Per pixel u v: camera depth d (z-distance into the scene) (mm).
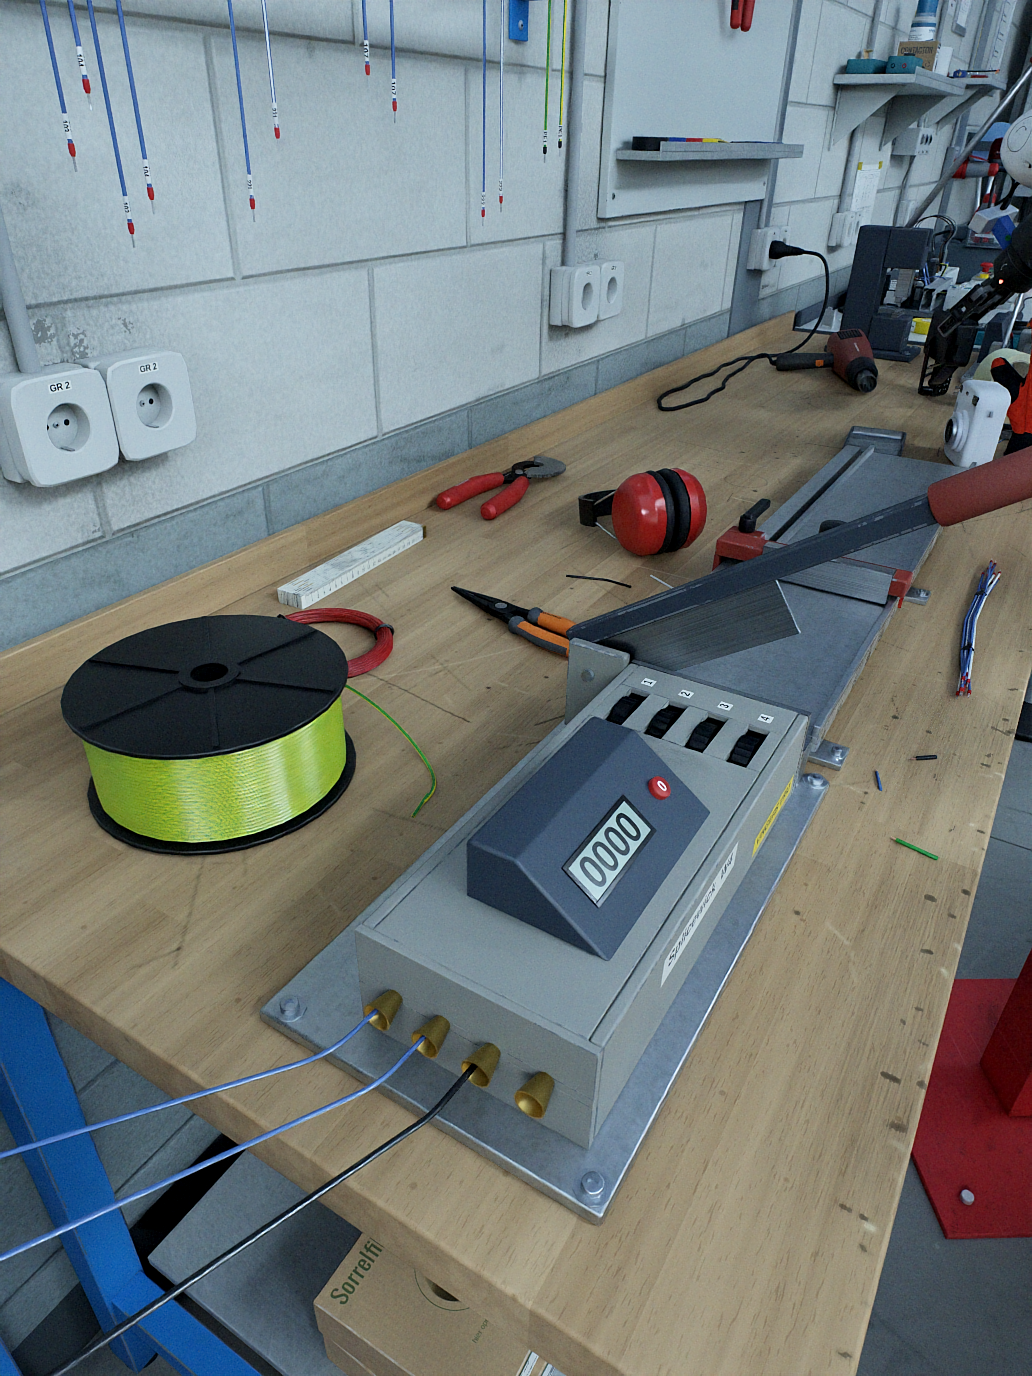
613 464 1390
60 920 571
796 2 1819
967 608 982
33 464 711
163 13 742
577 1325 382
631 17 1315
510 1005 422
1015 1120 1434
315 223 943
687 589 648
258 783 614
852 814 677
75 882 600
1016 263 1404
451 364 1216
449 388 1228
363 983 480
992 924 1811
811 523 1080
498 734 758
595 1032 411
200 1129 1231
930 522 541
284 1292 1025
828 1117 466
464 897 481
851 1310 389
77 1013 531
